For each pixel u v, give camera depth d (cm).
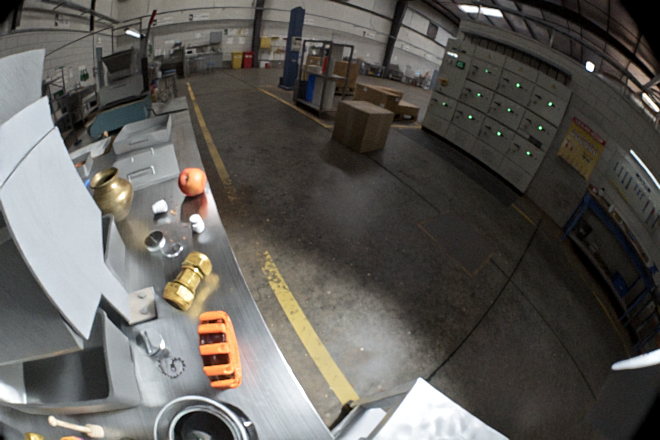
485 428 30.9
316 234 156.7
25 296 8.5
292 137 274.0
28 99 6.4
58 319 11.1
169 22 577.2
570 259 188.4
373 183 217.9
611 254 156.5
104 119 73.6
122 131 70.7
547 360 93.5
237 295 35.9
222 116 315.0
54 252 12.4
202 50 765.2
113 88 69.1
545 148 218.8
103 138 75.8
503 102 252.8
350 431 58.4
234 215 158.7
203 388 24.1
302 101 374.3
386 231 169.4
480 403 79.9
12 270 7.4
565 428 47.3
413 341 108.2
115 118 77.6
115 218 39.5
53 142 12.6
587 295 142.8
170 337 28.1
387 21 1050.1
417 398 38.5
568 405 60.7
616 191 135.8
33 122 8.2
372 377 92.8
